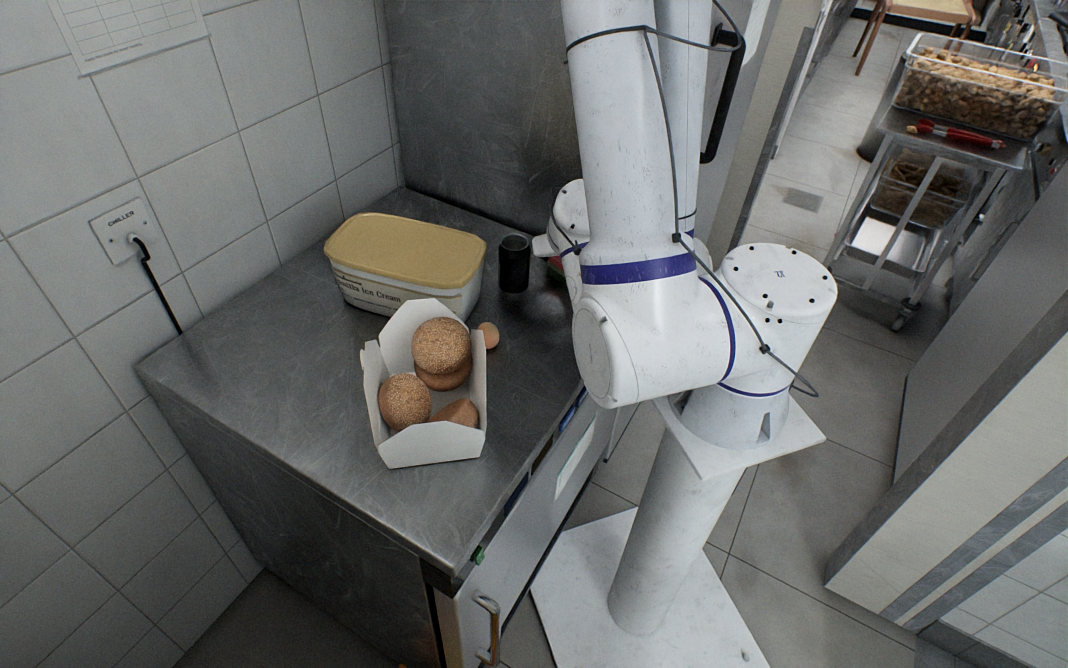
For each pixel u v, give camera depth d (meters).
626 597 1.481
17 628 1.074
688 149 0.891
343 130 1.314
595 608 1.633
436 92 1.310
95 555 1.162
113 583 1.228
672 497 1.125
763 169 2.226
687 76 0.842
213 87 1.011
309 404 1.010
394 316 1.003
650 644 1.572
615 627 1.599
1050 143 2.112
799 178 3.456
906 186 2.336
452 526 0.862
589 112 0.741
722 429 0.922
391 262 1.099
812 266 0.834
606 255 0.747
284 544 1.291
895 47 5.246
